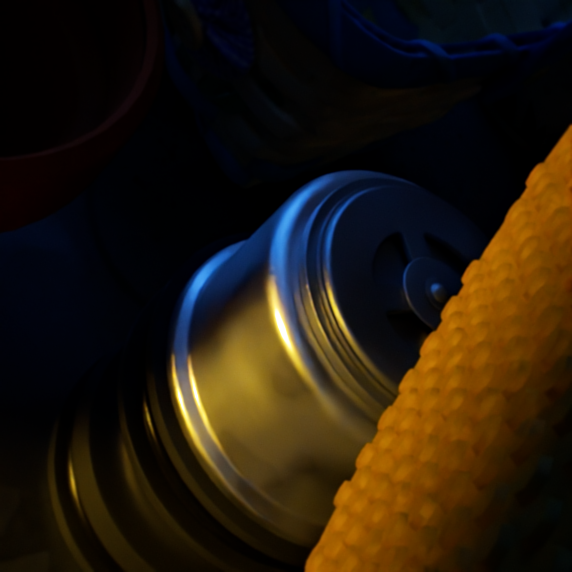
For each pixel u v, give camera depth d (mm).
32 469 286
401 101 329
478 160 466
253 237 233
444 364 90
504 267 90
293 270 215
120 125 224
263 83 323
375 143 389
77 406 284
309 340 208
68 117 259
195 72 348
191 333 241
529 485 55
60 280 320
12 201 212
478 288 95
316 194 229
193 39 310
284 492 228
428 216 237
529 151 485
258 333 214
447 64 289
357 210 225
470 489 66
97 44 264
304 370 206
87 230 334
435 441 80
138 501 271
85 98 257
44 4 269
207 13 307
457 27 409
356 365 207
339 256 215
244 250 233
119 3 257
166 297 249
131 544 266
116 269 333
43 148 263
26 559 274
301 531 233
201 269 255
